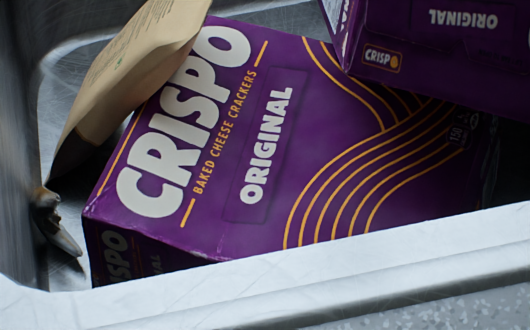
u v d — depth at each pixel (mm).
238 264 712
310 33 1077
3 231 827
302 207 883
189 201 896
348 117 924
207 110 939
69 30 1081
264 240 872
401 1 829
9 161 901
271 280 705
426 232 717
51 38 1075
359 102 931
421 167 889
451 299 696
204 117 935
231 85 952
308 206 883
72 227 978
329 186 890
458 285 696
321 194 887
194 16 903
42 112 1043
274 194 894
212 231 882
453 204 875
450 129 907
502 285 699
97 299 704
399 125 914
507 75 840
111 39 1084
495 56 837
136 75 922
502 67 839
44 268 957
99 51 1077
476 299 695
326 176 896
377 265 707
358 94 936
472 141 904
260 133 929
